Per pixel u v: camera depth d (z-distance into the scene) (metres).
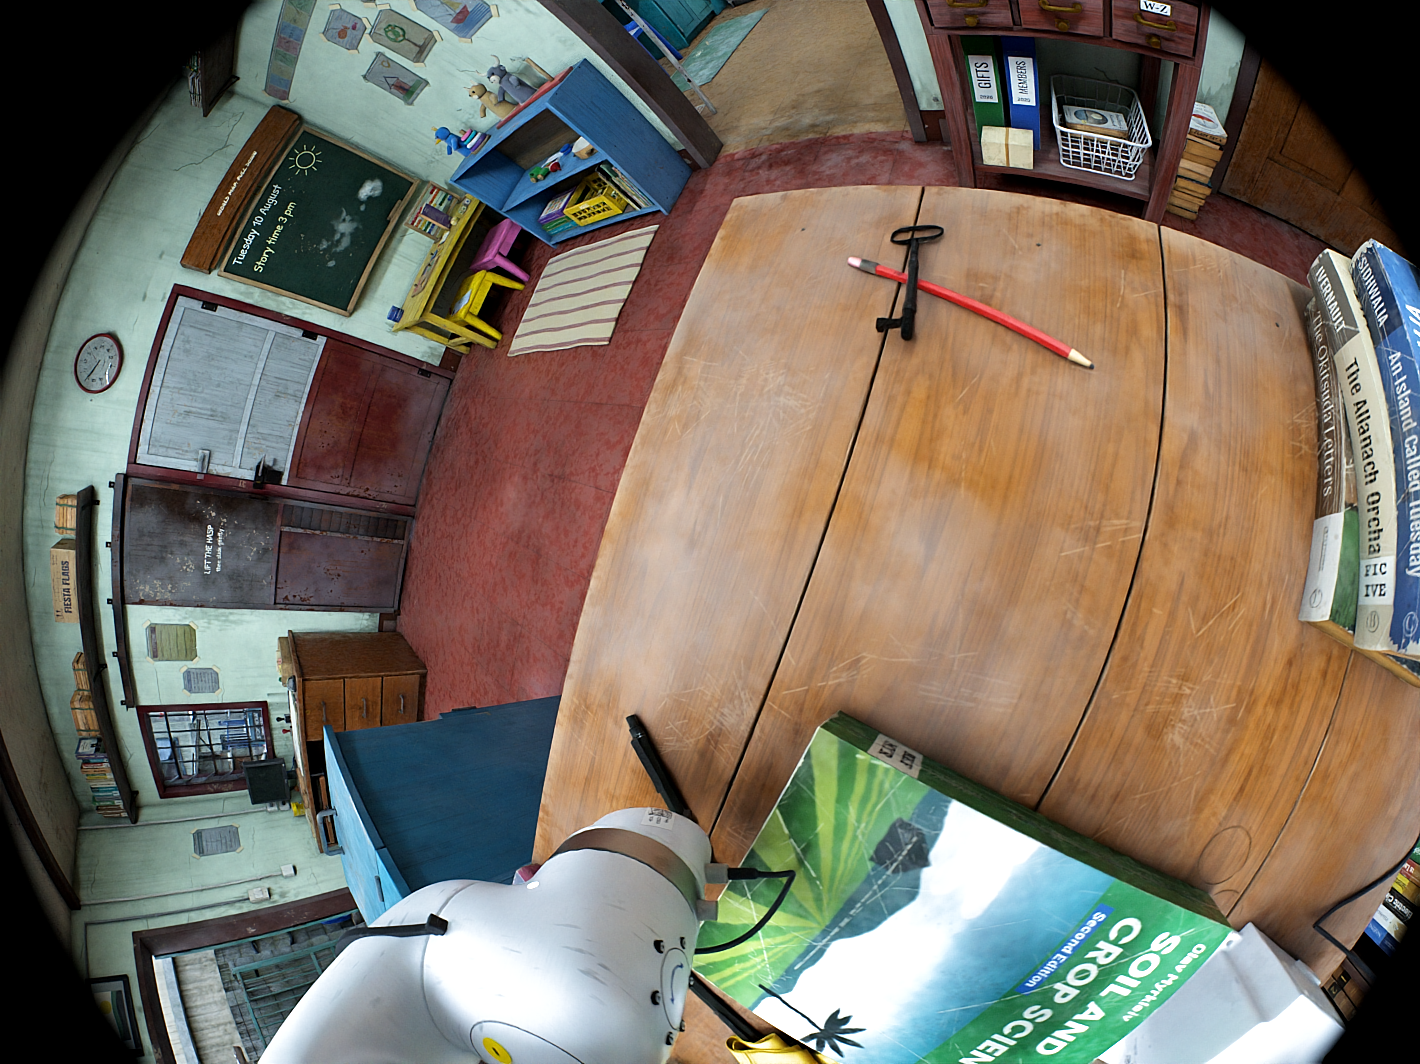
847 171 0.983
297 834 1.566
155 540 0.913
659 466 0.314
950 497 0.214
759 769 0.262
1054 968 0.128
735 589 0.277
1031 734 0.186
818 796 0.203
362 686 1.715
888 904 0.178
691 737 0.288
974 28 0.271
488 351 1.953
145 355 0.614
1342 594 0.075
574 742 0.347
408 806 0.432
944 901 0.165
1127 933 0.113
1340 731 0.076
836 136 0.999
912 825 0.178
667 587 0.304
